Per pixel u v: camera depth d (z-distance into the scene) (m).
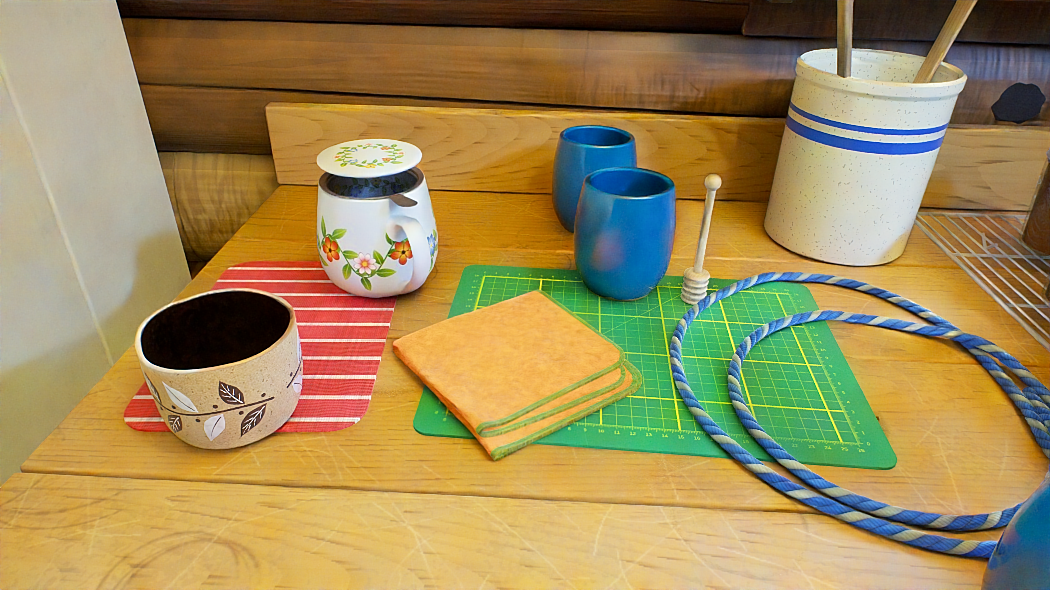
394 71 0.742
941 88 0.544
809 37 0.709
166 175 0.824
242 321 0.459
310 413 0.443
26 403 0.609
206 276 0.596
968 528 0.370
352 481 0.398
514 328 0.513
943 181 0.728
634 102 0.742
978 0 0.681
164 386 0.382
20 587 0.335
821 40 0.719
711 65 0.724
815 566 0.353
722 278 0.607
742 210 0.733
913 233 0.692
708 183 0.512
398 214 0.517
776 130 0.709
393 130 0.731
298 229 0.677
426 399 0.456
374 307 0.553
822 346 0.516
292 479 0.399
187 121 0.781
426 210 0.542
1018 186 0.726
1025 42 0.699
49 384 0.637
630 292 0.553
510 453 0.415
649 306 0.560
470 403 0.436
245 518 0.373
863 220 0.603
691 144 0.721
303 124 0.732
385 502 0.385
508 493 0.394
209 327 0.454
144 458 0.410
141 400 0.451
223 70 0.747
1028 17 0.687
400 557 0.354
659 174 0.556
